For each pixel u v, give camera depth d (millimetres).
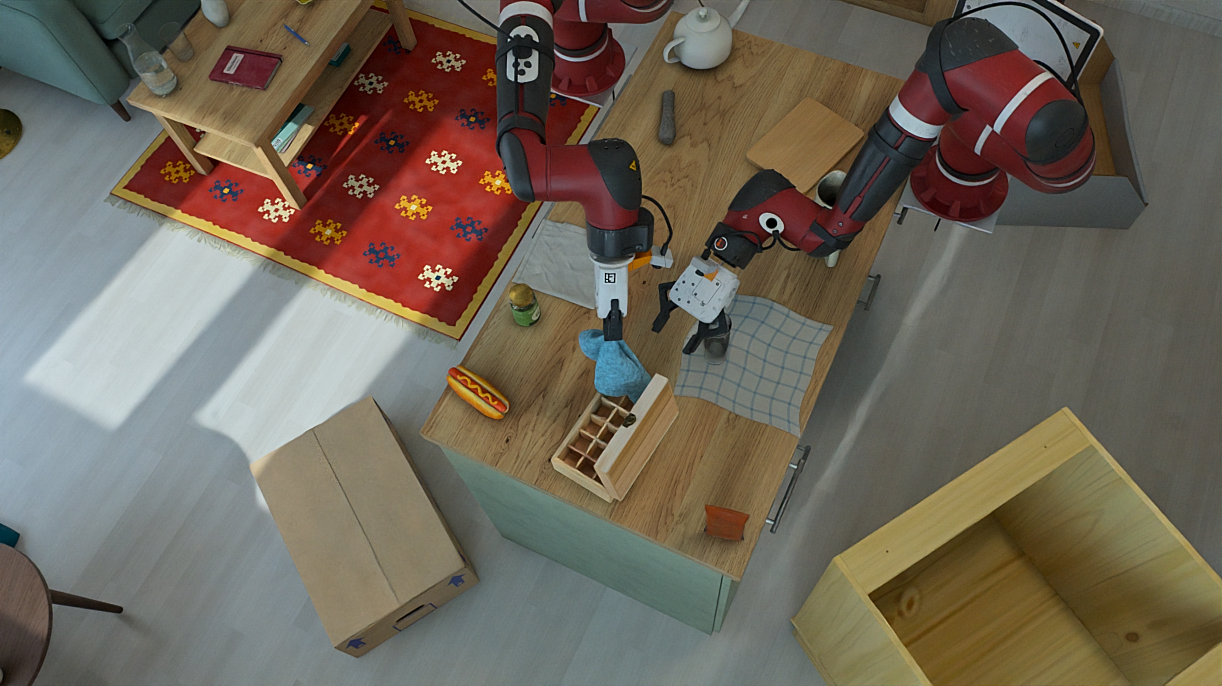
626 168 1365
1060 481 2024
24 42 3116
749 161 2095
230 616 2632
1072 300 2880
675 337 1919
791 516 2645
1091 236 2976
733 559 1709
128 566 2719
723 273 1655
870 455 2707
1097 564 2058
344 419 2662
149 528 2766
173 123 3099
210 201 3289
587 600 2581
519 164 1368
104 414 2948
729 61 2237
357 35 3403
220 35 3065
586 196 1387
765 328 1912
